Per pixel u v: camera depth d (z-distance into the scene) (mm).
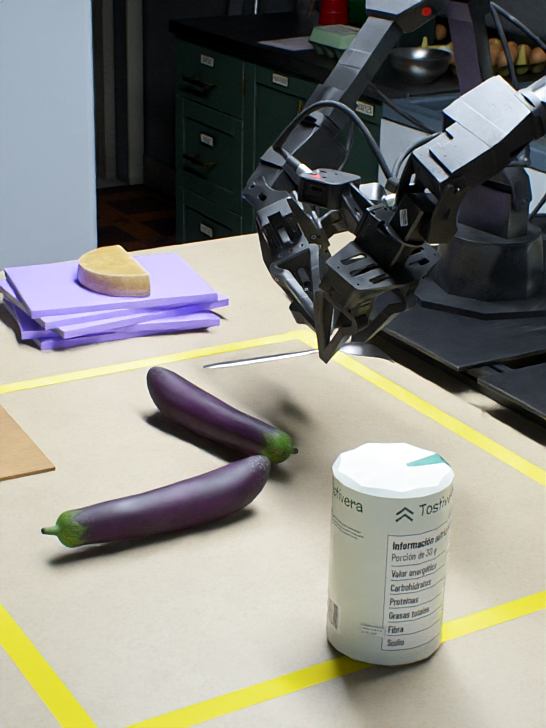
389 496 1053
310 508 1352
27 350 1709
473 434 1514
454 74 3435
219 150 4088
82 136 3379
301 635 1149
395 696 1075
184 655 1119
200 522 1299
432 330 1697
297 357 1707
